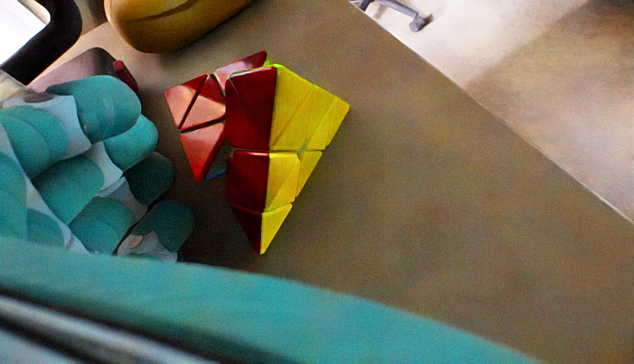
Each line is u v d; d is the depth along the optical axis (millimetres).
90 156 93
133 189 114
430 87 179
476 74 1268
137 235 120
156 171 120
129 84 228
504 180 144
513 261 128
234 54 242
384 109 180
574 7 1298
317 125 148
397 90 184
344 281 141
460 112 167
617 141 1007
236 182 143
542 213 133
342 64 206
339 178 167
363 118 181
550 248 127
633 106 1046
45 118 67
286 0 258
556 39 1248
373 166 165
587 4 1288
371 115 181
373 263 142
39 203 75
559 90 1142
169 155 208
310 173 171
